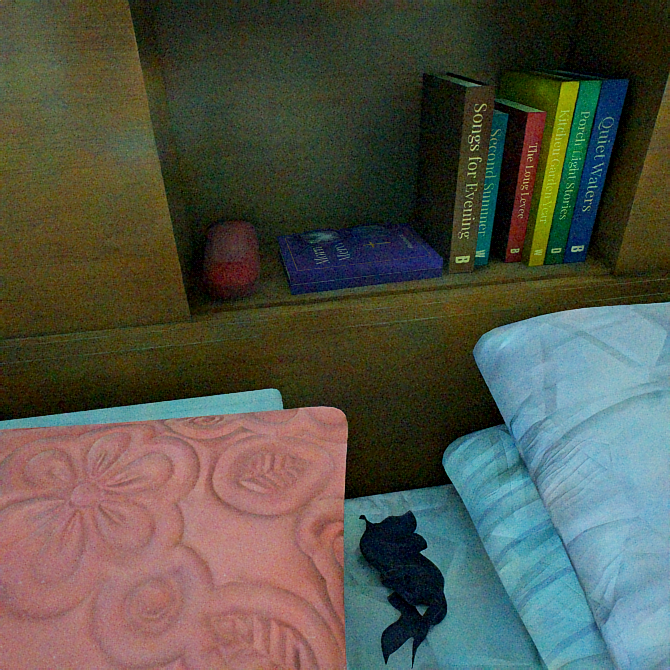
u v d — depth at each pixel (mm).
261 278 634
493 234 672
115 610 283
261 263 671
